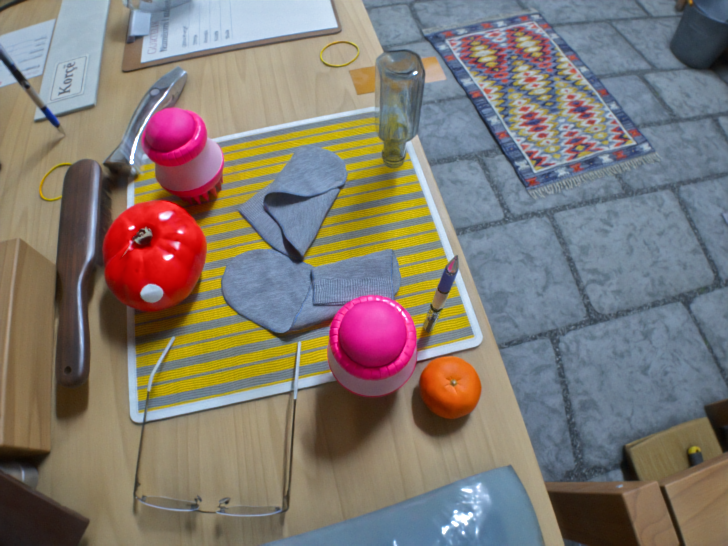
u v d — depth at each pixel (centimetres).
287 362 40.8
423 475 36.6
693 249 139.7
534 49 181.6
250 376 40.3
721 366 122.8
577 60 178.6
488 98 168.9
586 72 175.3
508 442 37.5
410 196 48.2
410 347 32.0
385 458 37.3
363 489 36.3
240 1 64.6
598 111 165.7
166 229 39.5
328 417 38.9
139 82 58.1
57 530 32.2
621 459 113.0
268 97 55.7
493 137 161.8
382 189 48.7
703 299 131.9
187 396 39.6
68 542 32.4
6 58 42.4
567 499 54.2
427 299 43.1
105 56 61.0
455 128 163.3
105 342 42.3
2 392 33.5
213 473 37.0
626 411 118.3
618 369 123.5
